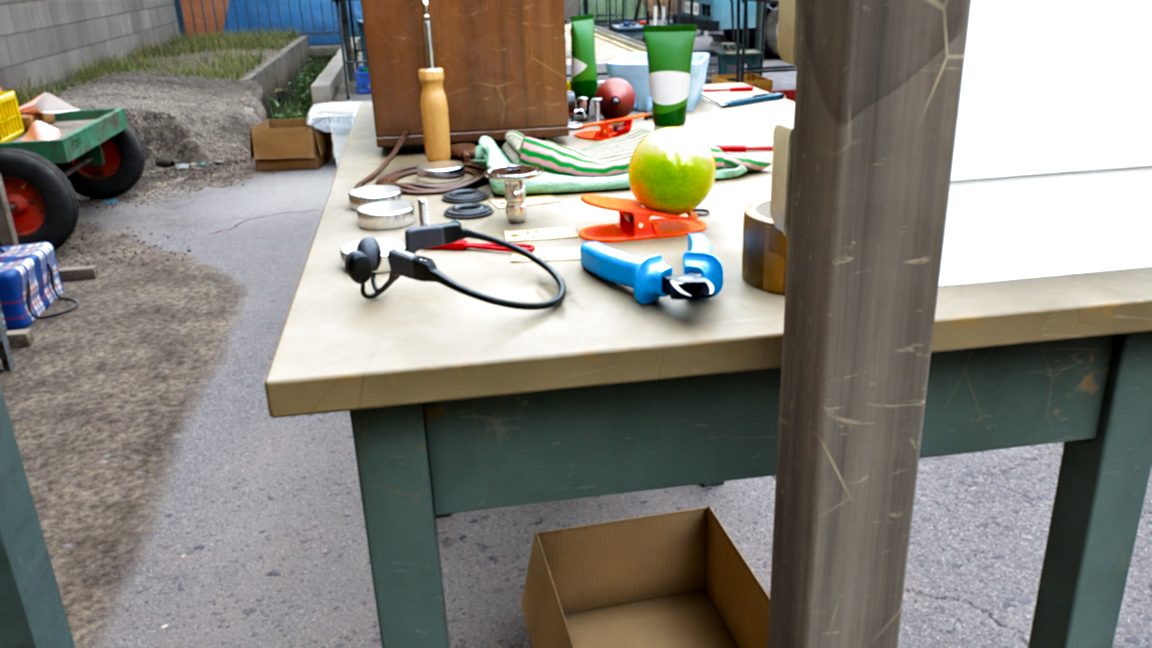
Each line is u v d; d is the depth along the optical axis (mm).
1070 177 658
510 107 1143
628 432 647
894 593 550
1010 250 661
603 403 636
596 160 958
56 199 3430
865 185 454
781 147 516
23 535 360
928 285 480
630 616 1517
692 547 1537
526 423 631
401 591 651
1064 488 761
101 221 4017
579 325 605
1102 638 783
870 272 472
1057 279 661
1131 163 661
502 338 588
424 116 1063
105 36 8705
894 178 455
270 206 4171
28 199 3452
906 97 442
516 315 625
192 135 5127
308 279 709
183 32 11327
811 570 535
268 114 6589
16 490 358
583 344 575
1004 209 654
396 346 581
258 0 12028
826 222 466
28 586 361
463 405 619
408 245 666
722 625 1491
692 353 578
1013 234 659
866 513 526
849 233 462
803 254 499
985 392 686
